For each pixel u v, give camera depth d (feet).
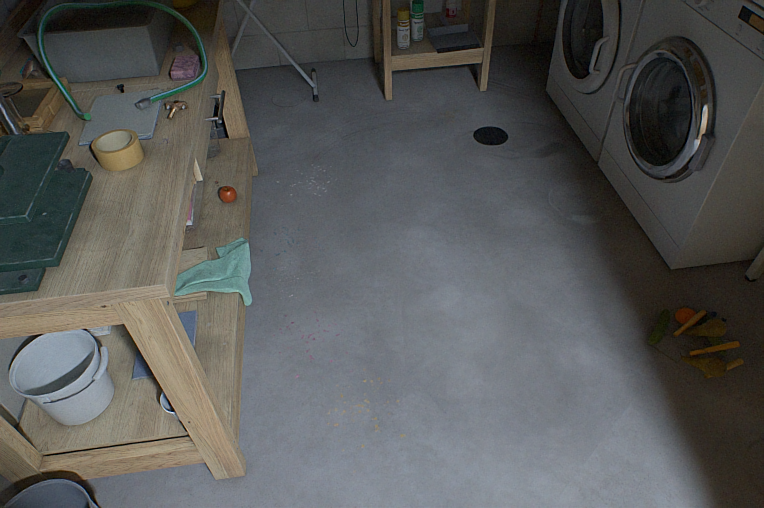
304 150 9.123
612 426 5.531
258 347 6.347
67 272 3.349
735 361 5.953
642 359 6.073
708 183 6.020
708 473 5.171
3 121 3.597
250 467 5.349
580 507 4.990
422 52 9.667
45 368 5.000
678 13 6.185
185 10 6.208
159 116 4.604
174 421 4.935
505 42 11.606
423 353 6.217
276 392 5.924
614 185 8.051
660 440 5.412
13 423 4.966
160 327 3.630
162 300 3.488
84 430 4.900
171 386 4.108
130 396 5.129
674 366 5.998
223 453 4.925
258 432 5.604
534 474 5.214
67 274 3.337
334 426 5.623
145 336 3.672
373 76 10.850
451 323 6.503
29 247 3.353
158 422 4.933
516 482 5.166
